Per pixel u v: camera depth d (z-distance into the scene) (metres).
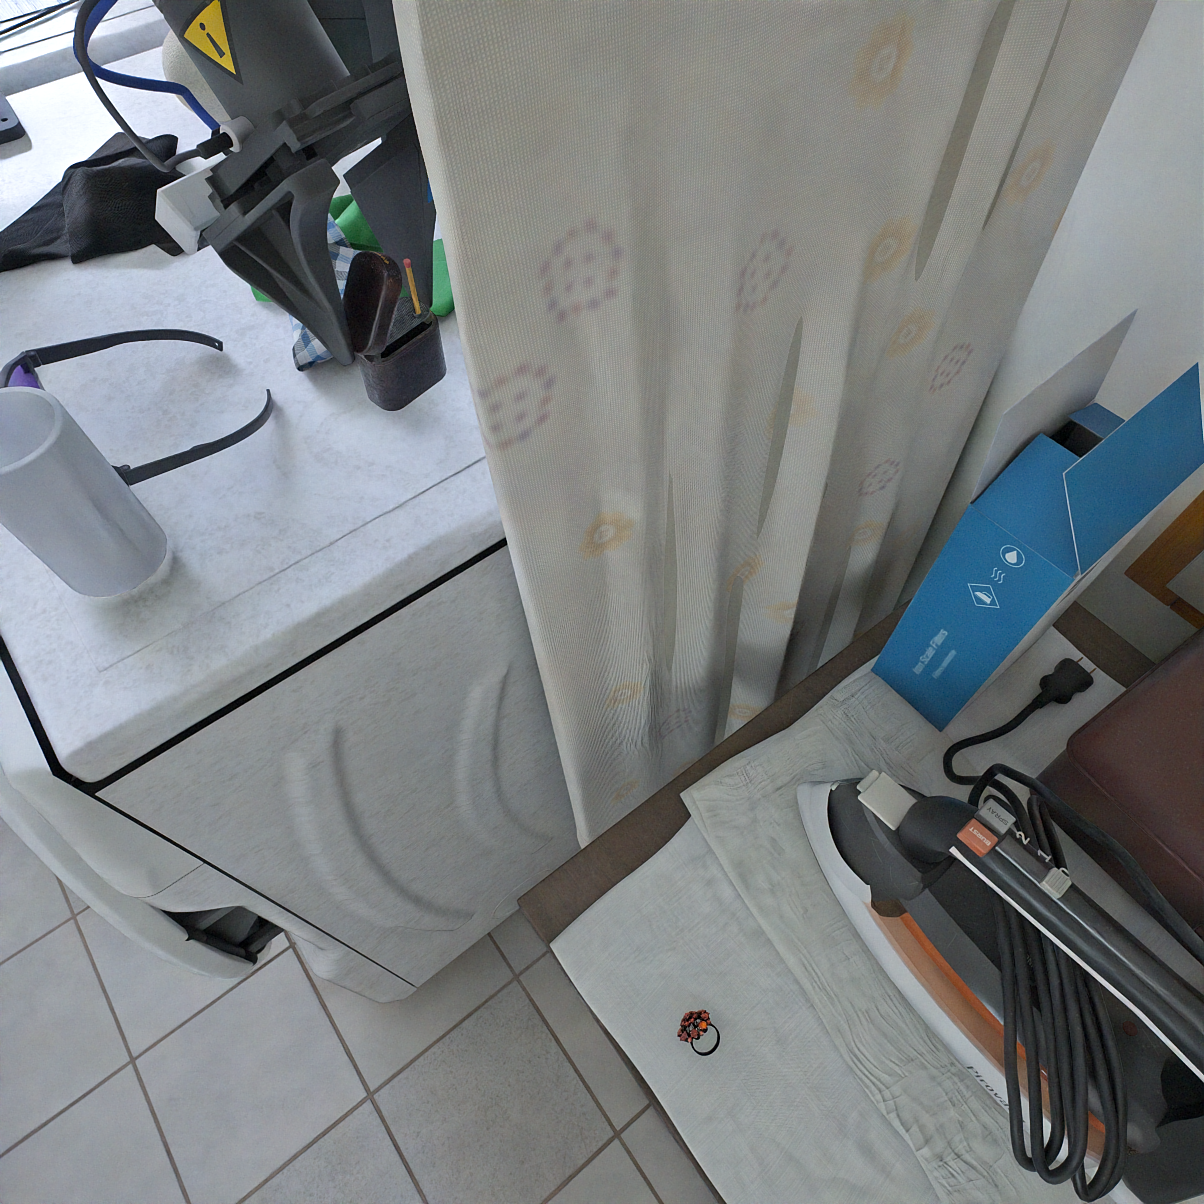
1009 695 0.697
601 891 0.623
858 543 0.803
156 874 0.584
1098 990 0.492
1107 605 0.851
